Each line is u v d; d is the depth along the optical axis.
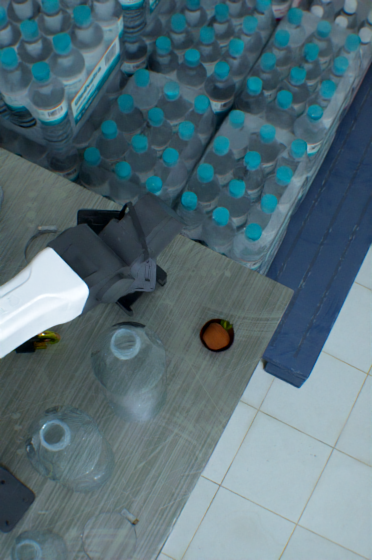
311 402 1.920
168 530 1.061
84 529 1.057
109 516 1.067
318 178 1.961
